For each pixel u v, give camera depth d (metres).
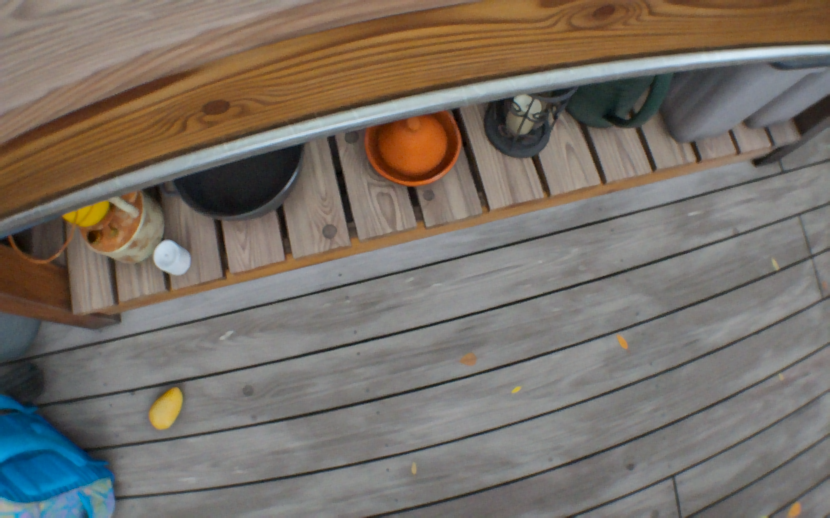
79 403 1.029
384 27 0.307
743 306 1.098
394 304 1.095
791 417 1.033
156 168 0.281
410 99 0.290
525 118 0.798
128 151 0.357
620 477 1.012
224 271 0.900
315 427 1.035
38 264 0.785
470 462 1.023
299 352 1.070
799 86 0.753
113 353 1.059
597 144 0.945
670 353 1.074
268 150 0.291
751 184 1.170
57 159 0.328
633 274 1.114
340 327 1.083
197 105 0.331
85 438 1.010
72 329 1.069
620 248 1.127
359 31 0.305
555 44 0.371
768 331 1.084
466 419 1.043
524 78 0.295
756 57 0.309
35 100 0.218
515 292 1.103
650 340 1.081
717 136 0.952
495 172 0.929
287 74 0.329
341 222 0.905
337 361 1.067
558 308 1.096
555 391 1.056
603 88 0.824
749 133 0.961
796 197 1.165
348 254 1.042
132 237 0.798
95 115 0.298
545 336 1.082
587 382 1.060
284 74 0.328
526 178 0.927
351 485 1.009
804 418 1.031
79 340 1.064
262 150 0.290
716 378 1.060
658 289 1.106
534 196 0.920
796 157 1.193
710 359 1.070
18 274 0.715
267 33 0.240
